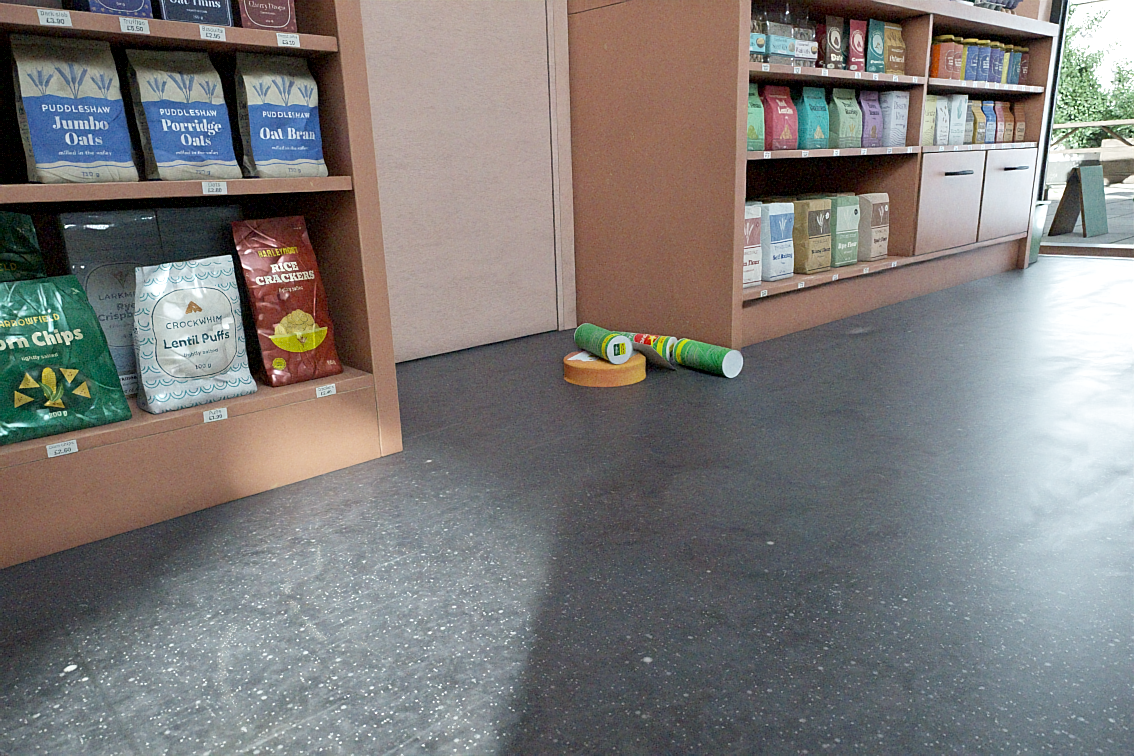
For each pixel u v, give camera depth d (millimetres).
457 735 731
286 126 1279
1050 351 2042
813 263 2425
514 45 2215
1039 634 857
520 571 1020
